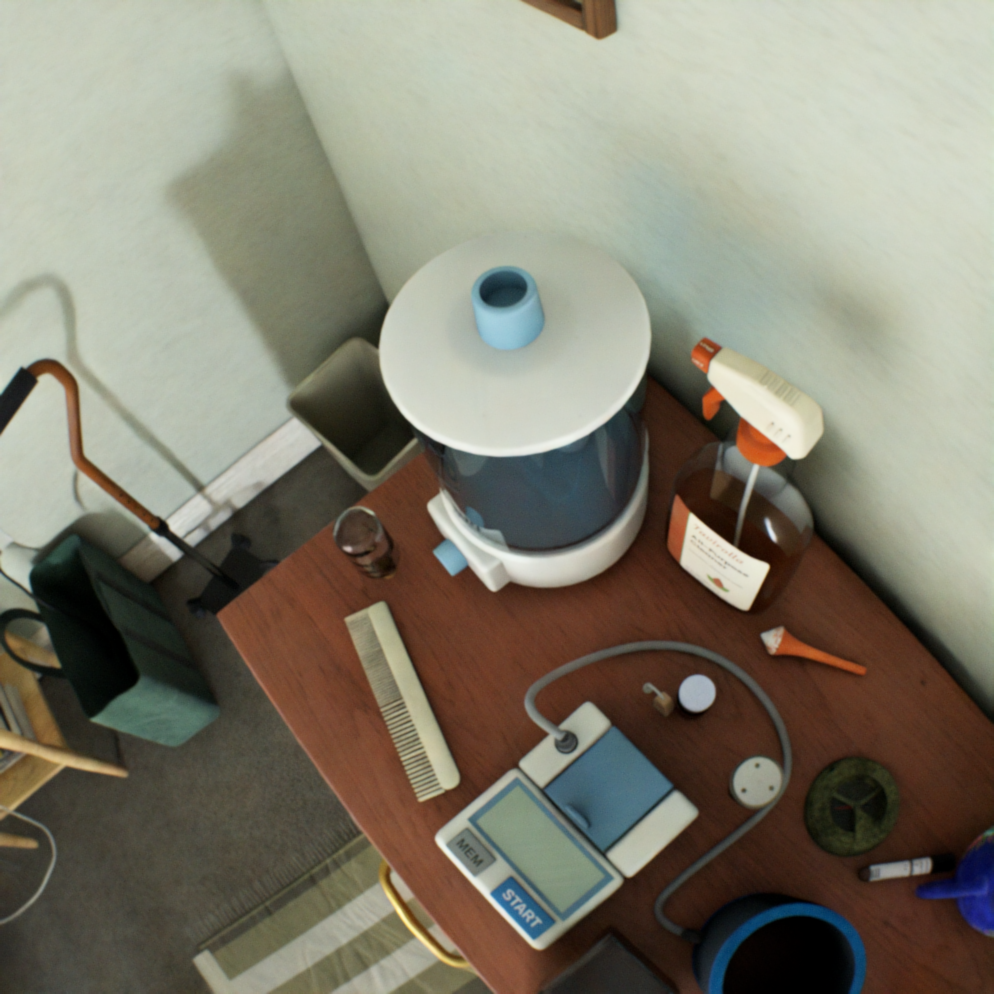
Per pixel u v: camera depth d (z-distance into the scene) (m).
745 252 0.538
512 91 0.641
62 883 1.467
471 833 0.571
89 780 1.563
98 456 1.397
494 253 0.521
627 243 0.674
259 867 1.444
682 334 0.704
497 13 0.564
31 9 0.741
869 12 0.298
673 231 0.599
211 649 1.651
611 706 0.650
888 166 0.364
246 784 1.519
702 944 0.519
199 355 1.403
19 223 0.965
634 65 0.484
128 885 1.453
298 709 0.687
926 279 0.397
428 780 0.643
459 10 0.604
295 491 1.776
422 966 1.320
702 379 0.730
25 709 1.422
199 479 1.642
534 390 0.471
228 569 1.634
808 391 0.588
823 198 0.429
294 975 1.336
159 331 1.299
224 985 1.337
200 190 1.150
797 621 0.652
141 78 0.935
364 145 1.067
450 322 0.498
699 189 0.531
